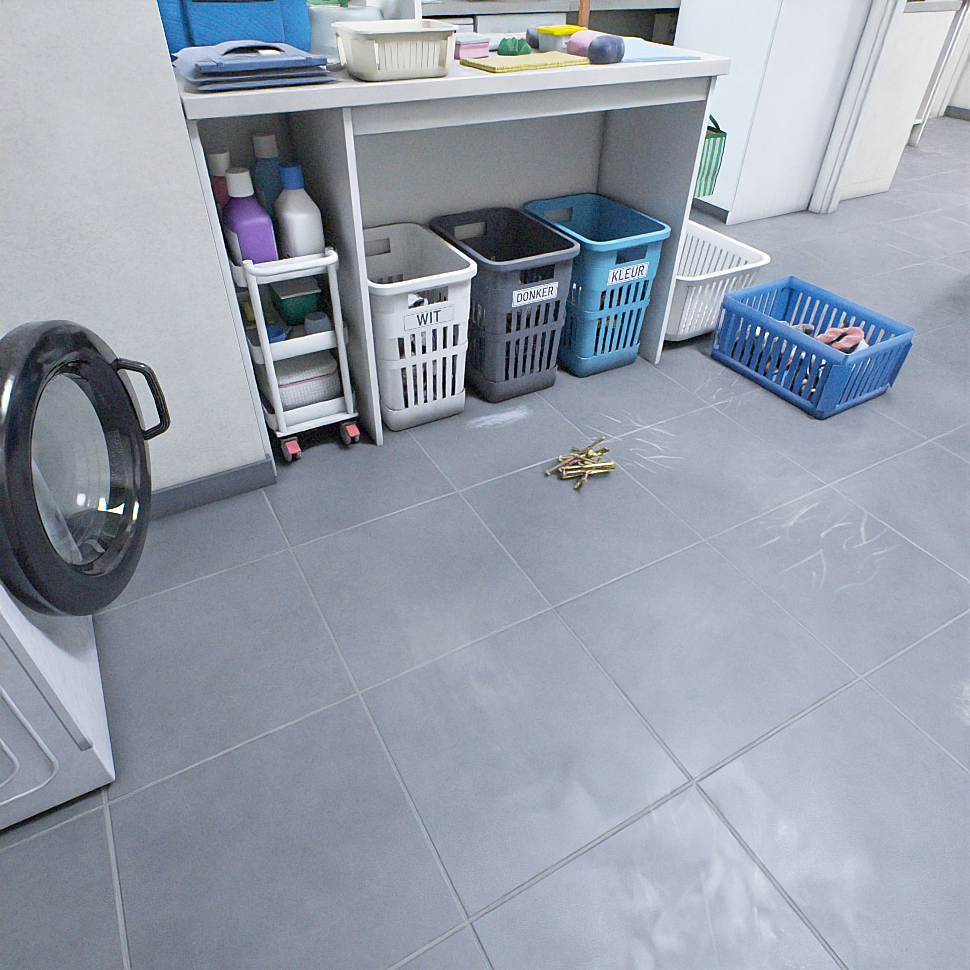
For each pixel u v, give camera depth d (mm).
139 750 1216
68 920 1008
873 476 1875
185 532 1649
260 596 1498
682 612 1487
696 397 2174
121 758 1204
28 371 927
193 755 1211
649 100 1745
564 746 1238
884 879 1075
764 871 1080
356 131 1437
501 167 2105
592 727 1269
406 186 1991
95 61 1142
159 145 1254
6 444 875
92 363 1109
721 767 1213
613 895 1049
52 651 1030
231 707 1286
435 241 1952
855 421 2086
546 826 1127
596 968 975
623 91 1694
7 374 898
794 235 3360
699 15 3209
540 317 1995
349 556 1598
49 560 953
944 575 1590
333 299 1669
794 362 2089
